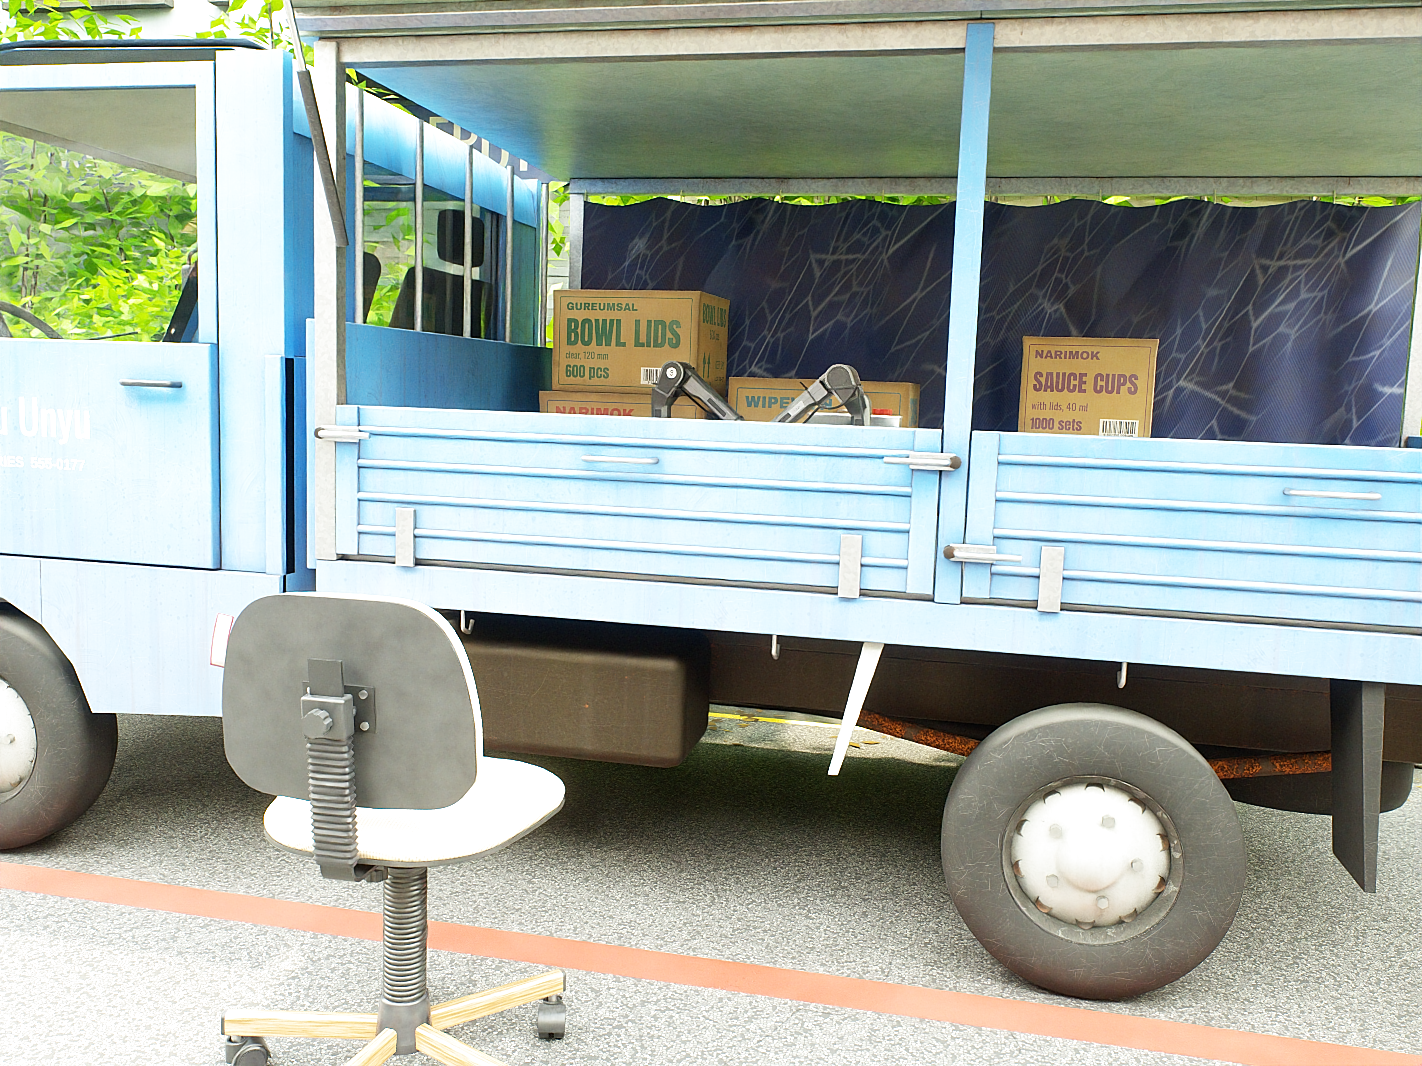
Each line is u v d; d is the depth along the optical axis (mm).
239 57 2512
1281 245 3516
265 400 2565
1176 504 2155
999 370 3709
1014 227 3673
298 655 1707
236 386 2593
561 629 2721
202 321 2594
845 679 2765
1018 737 2319
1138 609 2226
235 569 2639
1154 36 2102
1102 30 2119
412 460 2472
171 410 2604
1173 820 2270
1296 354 3548
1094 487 2190
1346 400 3520
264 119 2514
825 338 3828
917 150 3328
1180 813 2260
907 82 2615
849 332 3822
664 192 3908
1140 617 2200
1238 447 2131
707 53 2272
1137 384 3230
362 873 1766
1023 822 2367
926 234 3734
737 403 3403
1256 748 2589
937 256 3743
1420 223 3476
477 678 2602
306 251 2630
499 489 2438
